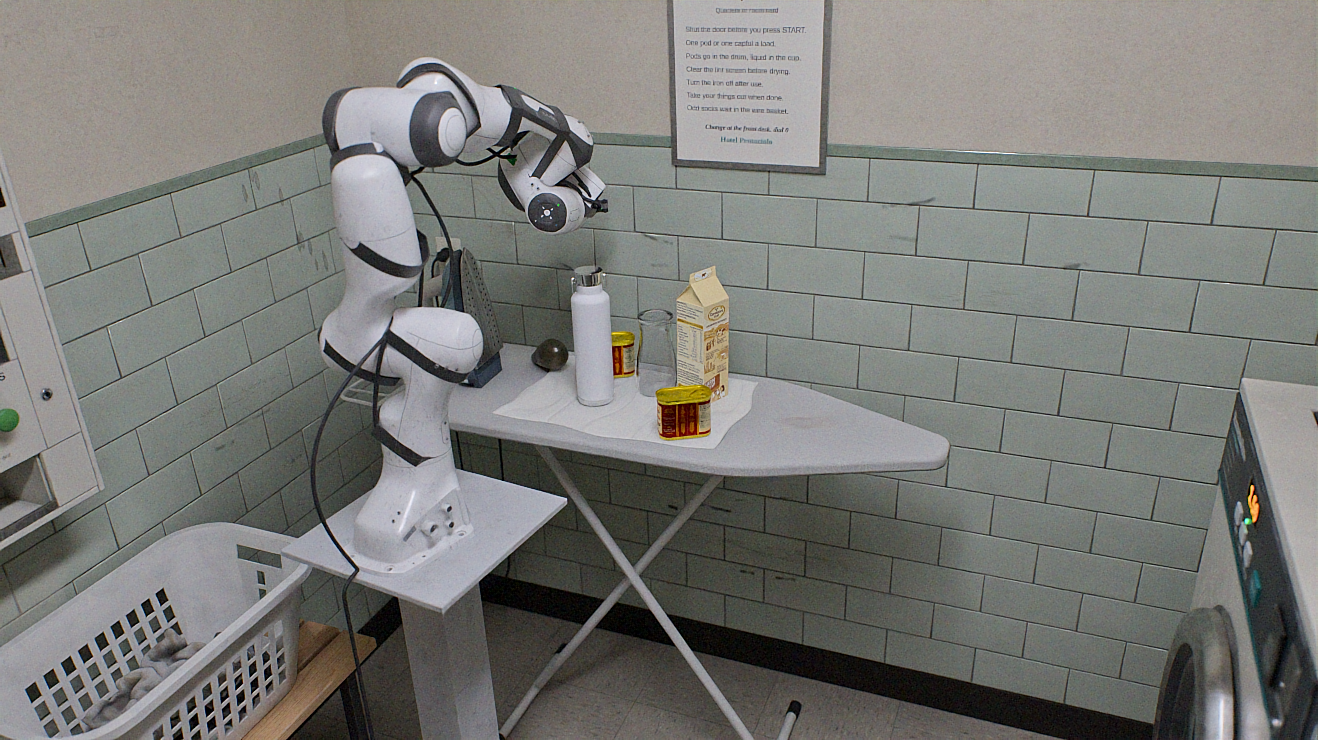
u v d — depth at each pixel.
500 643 2.690
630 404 1.997
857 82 1.906
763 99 1.974
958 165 1.894
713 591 2.536
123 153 1.778
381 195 1.390
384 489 1.604
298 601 1.851
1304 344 1.797
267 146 2.095
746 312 2.184
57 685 1.711
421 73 1.476
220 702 1.702
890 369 2.112
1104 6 1.705
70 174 1.688
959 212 1.929
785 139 1.990
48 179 1.653
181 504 1.997
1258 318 1.806
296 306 2.231
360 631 2.602
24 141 1.607
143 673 1.775
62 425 1.590
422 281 1.555
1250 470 1.383
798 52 1.913
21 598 1.699
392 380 1.559
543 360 2.119
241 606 1.986
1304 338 1.791
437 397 1.550
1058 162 1.824
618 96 2.098
